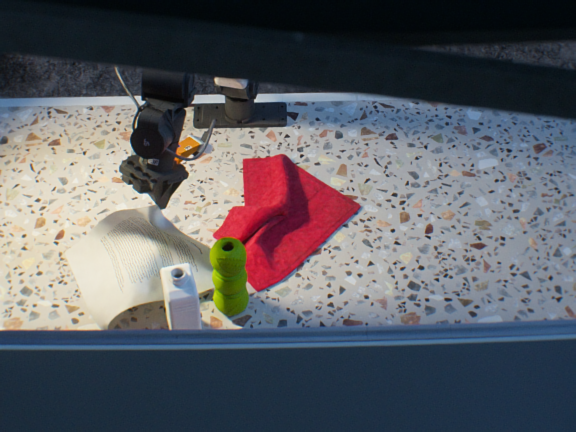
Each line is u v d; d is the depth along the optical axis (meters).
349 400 1.112
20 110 2.218
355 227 1.957
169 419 1.134
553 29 0.461
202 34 0.410
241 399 1.107
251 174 2.061
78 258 1.897
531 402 1.125
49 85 3.522
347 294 1.838
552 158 2.090
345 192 2.026
